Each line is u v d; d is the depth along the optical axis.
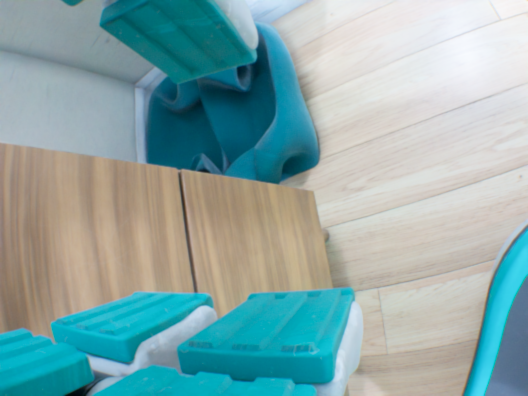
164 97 0.852
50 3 0.531
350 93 0.635
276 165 0.628
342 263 0.622
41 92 0.682
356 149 0.622
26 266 0.184
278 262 0.400
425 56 0.541
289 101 0.614
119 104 0.872
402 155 0.566
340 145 0.643
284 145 0.611
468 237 0.482
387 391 0.531
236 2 0.054
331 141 0.655
